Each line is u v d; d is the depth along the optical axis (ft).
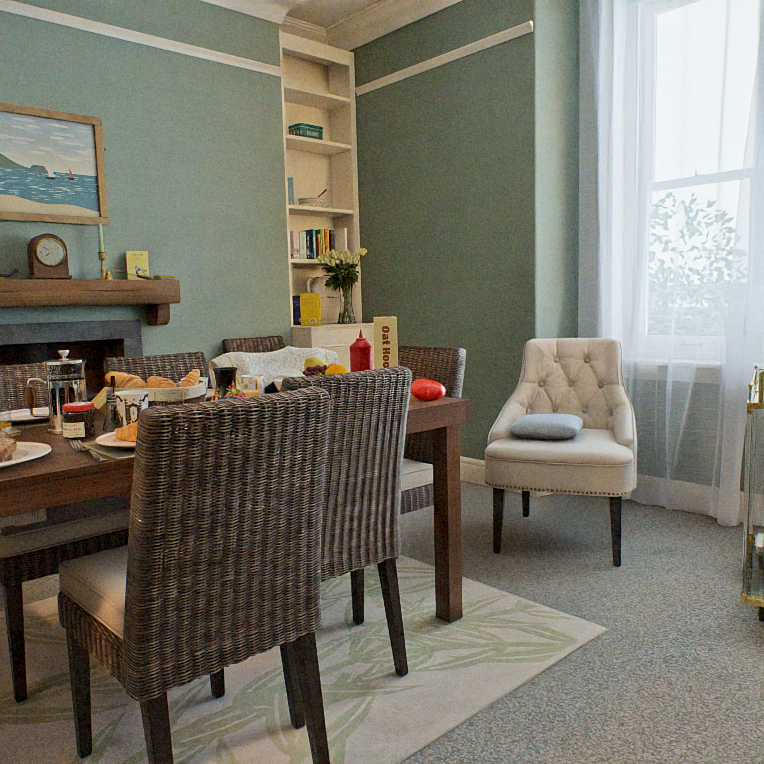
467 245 13.259
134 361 8.539
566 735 5.675
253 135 13.423
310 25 14.813
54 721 6.041
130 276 11.732
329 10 14.140
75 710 5.486
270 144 13.691
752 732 5.648
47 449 5.070
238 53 13.099
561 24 12.037
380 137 14.740
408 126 14.110
